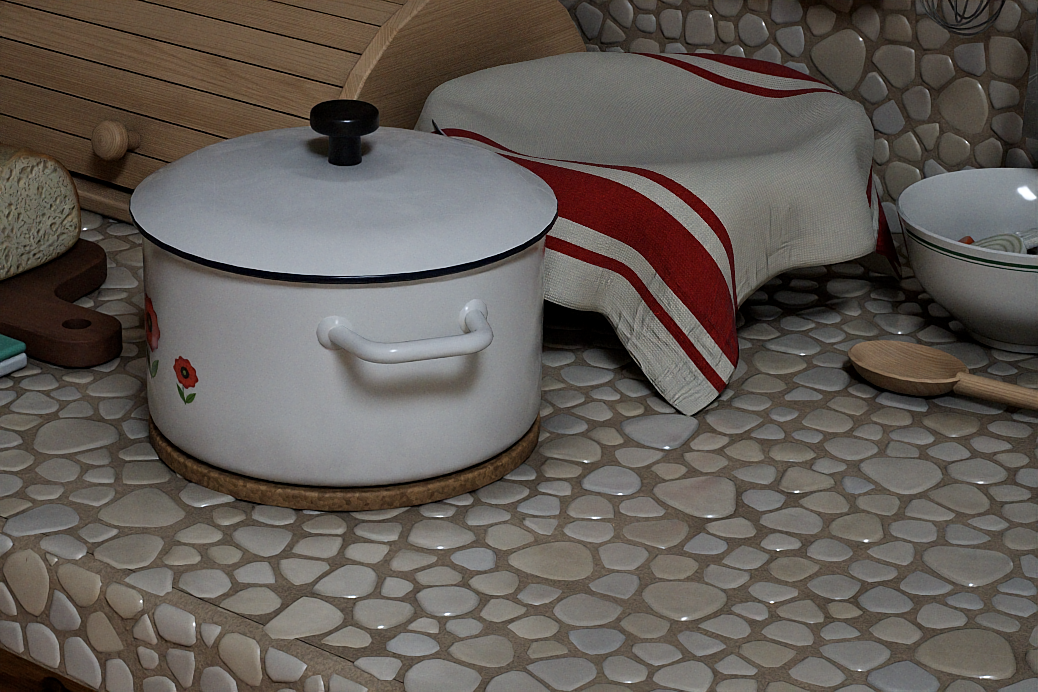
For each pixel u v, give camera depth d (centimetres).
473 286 122.2
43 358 139.9
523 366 127.4
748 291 140.1
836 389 139.3
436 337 118.4
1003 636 114.5
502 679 109.6
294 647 112.4
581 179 137.0
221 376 123.1
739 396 137.9
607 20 169.8
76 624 120.0
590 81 154.5
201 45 158.4
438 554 120.5
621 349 143.9
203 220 122.4
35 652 122.5
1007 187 151.6
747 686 109.7
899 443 132.9
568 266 136.6
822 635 114.2
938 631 114.8
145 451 129.9
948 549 121.9
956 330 147.5
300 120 152.7
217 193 124.6
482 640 112.9
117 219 160.6
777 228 139.4
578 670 110.7
